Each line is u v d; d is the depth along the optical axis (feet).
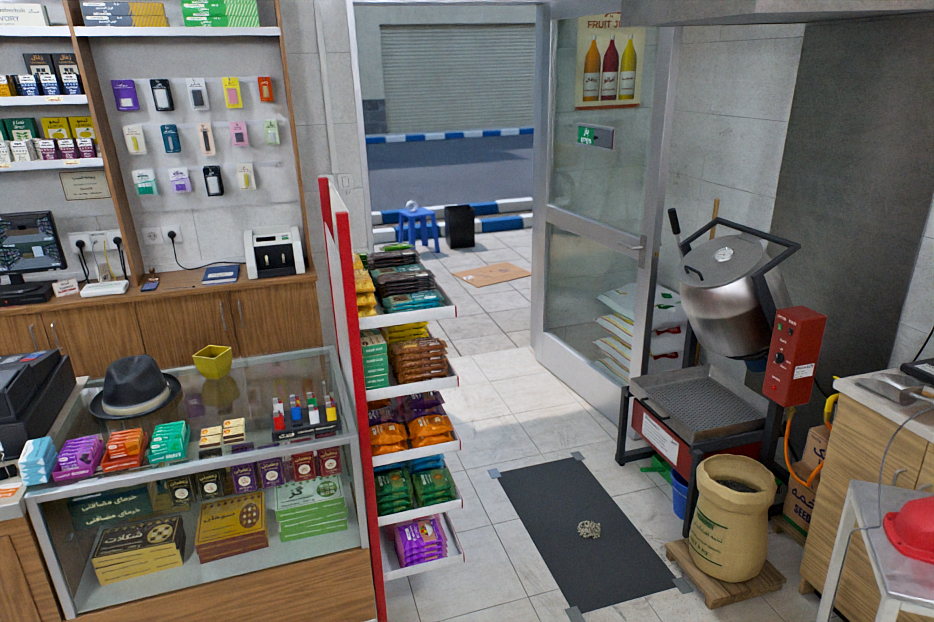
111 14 8.627
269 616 6.033
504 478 9.650
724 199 10.433
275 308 10.246
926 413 5.809
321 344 10.708
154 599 5.593
